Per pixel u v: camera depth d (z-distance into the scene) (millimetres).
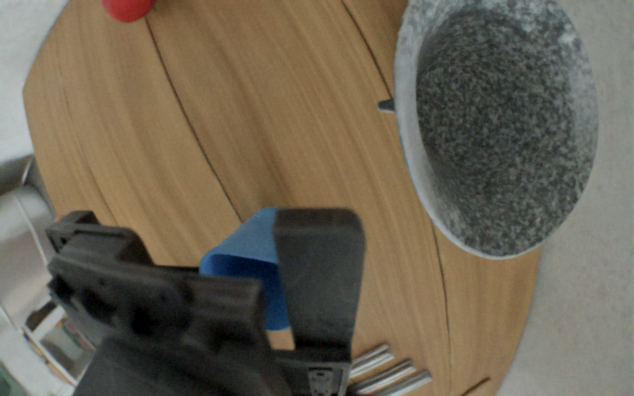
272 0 152
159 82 180
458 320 267
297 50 169
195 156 206
